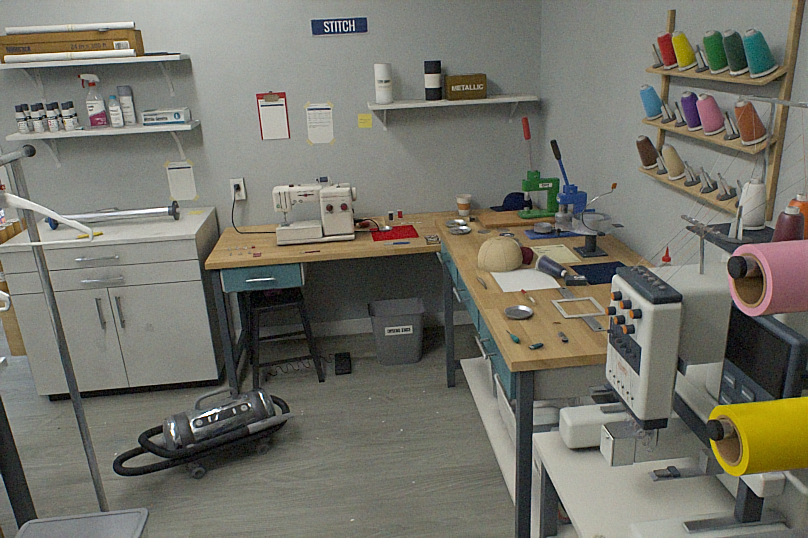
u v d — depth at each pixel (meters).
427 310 4.017
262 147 3.578
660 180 2.150
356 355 3.736
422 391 3.327
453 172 3.739
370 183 3.710
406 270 3.913
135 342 3.287
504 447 2.588
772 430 0.713
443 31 3.473
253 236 3.488
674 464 1.578
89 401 3.389
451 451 2.840
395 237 3.345
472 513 2.469
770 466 0.717
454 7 3.438
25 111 3.321
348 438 2.968
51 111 3.251
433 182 3.747
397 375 3.495
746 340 1.107
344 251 3.170
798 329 1.241
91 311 3.208
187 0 3.292
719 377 1.449
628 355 1.257
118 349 3.290
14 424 3.213
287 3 3.346
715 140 1.805
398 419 3.095
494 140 3.702
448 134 3.662
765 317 1.066
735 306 1.135
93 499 2.649
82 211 3.592
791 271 0.643
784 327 1.029
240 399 2.840
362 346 3.841
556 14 3.263
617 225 2.509
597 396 2.910
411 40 3.471
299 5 3.355
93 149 3.487
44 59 3.136
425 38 3.475
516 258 2.380
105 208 3.600
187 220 3.365
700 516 1.278
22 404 3.392
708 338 1.274
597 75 2.804
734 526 1.244
